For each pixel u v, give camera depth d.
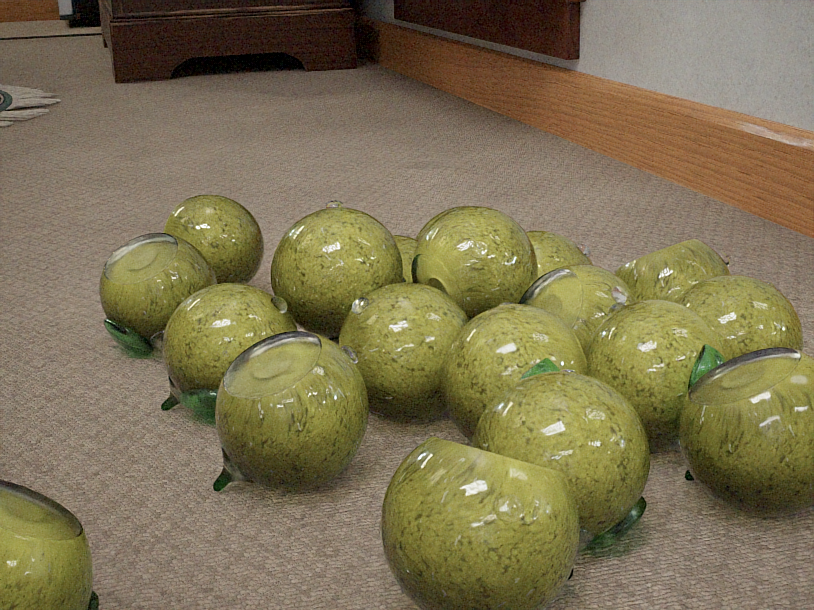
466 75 1.913
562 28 1.496
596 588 0.498
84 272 0.998
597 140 1.444
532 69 1.632
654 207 1.158
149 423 0.682
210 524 0.563
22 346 0.820
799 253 0.983
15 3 4.104
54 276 0.989
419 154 1.472
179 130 1.717
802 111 1.047
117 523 0.567
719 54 1.174
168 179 1.371
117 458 0.638
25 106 1.989
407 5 2.188
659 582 0.500
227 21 2.325
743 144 1.121
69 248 1.078
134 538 0.552
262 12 2.340
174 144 1.602
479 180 1.308
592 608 0.483
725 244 1.017
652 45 1.309
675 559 0.518
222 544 0.544
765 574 0.504
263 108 1.906
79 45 3.172
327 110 1.862
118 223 1.166
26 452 0.649
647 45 1.321
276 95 2.055
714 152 1.175
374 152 1.495
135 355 0.795
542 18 1.557
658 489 0.582
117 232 1.130
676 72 1.263
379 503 0.578
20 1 4.106
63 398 0.724
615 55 1.403
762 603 0.483
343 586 0.506
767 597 0.487
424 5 2.081
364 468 0.616
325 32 2.378
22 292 0.947
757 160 1.100
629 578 0.504
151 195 1.288
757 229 1.063
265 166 1.428
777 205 1.076
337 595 0.499
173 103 1.999
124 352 0.801
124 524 0.566
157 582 0.514
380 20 2.480
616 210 1.151
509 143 1.526
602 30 1.431
